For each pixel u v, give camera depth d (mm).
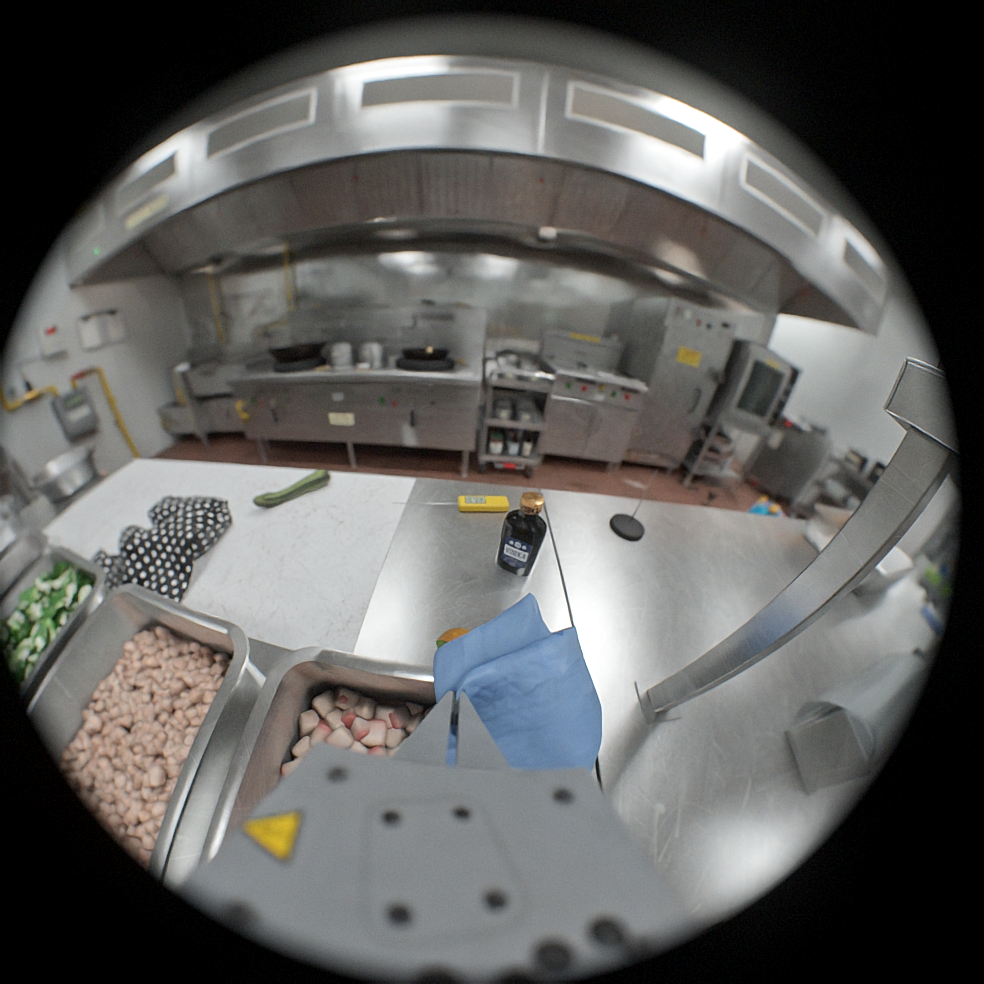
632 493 2165
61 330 772
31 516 307
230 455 2189
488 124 635
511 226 1682
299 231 1610
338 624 321
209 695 184
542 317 2225
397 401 1736
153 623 226
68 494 408
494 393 2564
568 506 577
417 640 319
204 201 726
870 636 257
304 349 1716
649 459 2407
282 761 154
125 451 1752
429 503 531
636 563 450
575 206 1412
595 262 1863
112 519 386
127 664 173
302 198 1337
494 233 1793
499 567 428
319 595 352
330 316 2128
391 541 453
